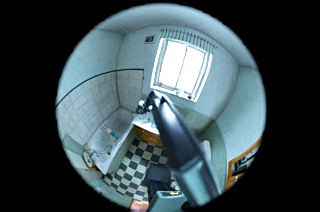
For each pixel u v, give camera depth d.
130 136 0.926
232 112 0.331
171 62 0.588
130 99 1.003
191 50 0.397
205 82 0.507
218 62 0.248
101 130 0.621
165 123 0.160
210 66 0.353
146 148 1.092
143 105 0.398
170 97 0.783
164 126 0.152
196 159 0.072
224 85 0.379
